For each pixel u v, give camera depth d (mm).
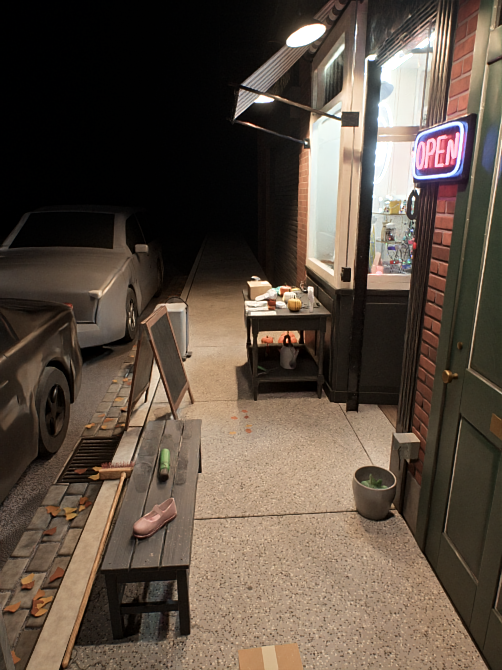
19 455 2681
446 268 1968
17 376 2680
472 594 1824
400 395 2500
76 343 3796
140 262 6502
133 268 5934
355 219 3488
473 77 1698
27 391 2823
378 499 2418
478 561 1781
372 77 3033
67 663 1726
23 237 6024
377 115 3084
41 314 3275
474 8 1702
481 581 1755
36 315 3202
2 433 2486
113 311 5183
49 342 3171
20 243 5950
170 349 3624
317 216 4764
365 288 3445
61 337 3399
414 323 2291
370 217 3286
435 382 2072
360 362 3623
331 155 4592
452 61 1873
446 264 1971
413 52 3142
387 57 2952
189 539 1864
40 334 3081
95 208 6723
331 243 4859
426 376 2204
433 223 2075
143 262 6719
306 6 4578
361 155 3166
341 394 3890
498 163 1597
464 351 1836
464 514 1875
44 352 3061
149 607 1811
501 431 1595
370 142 3155
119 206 7087
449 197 1936
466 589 1869
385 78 4413
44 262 5366
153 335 3307
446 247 1973
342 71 3632
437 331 2067
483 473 1727
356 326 3556
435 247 2063
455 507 1948
